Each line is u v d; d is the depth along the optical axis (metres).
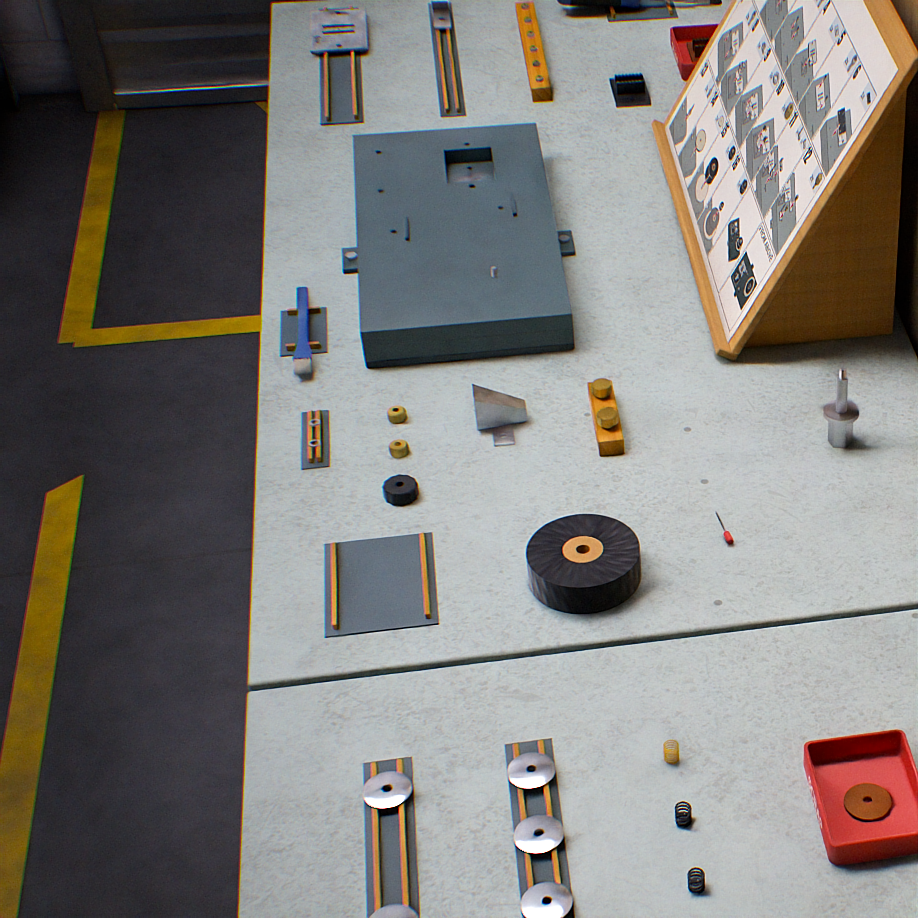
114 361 3.074
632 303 1.798
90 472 2.853
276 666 1.406
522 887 1.252
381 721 1.366
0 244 3.331
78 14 3.585
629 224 1.909
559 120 2.072
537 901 1.233
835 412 1.615
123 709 2.477
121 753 2.418
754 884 1.262
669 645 1.437
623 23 2.262
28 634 2.578
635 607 1.469
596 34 2.237
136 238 3.362
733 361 1.730
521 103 2.099
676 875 1.266
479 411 1.621
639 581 1.488
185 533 2.752
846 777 1.335
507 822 1.297
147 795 2.365
